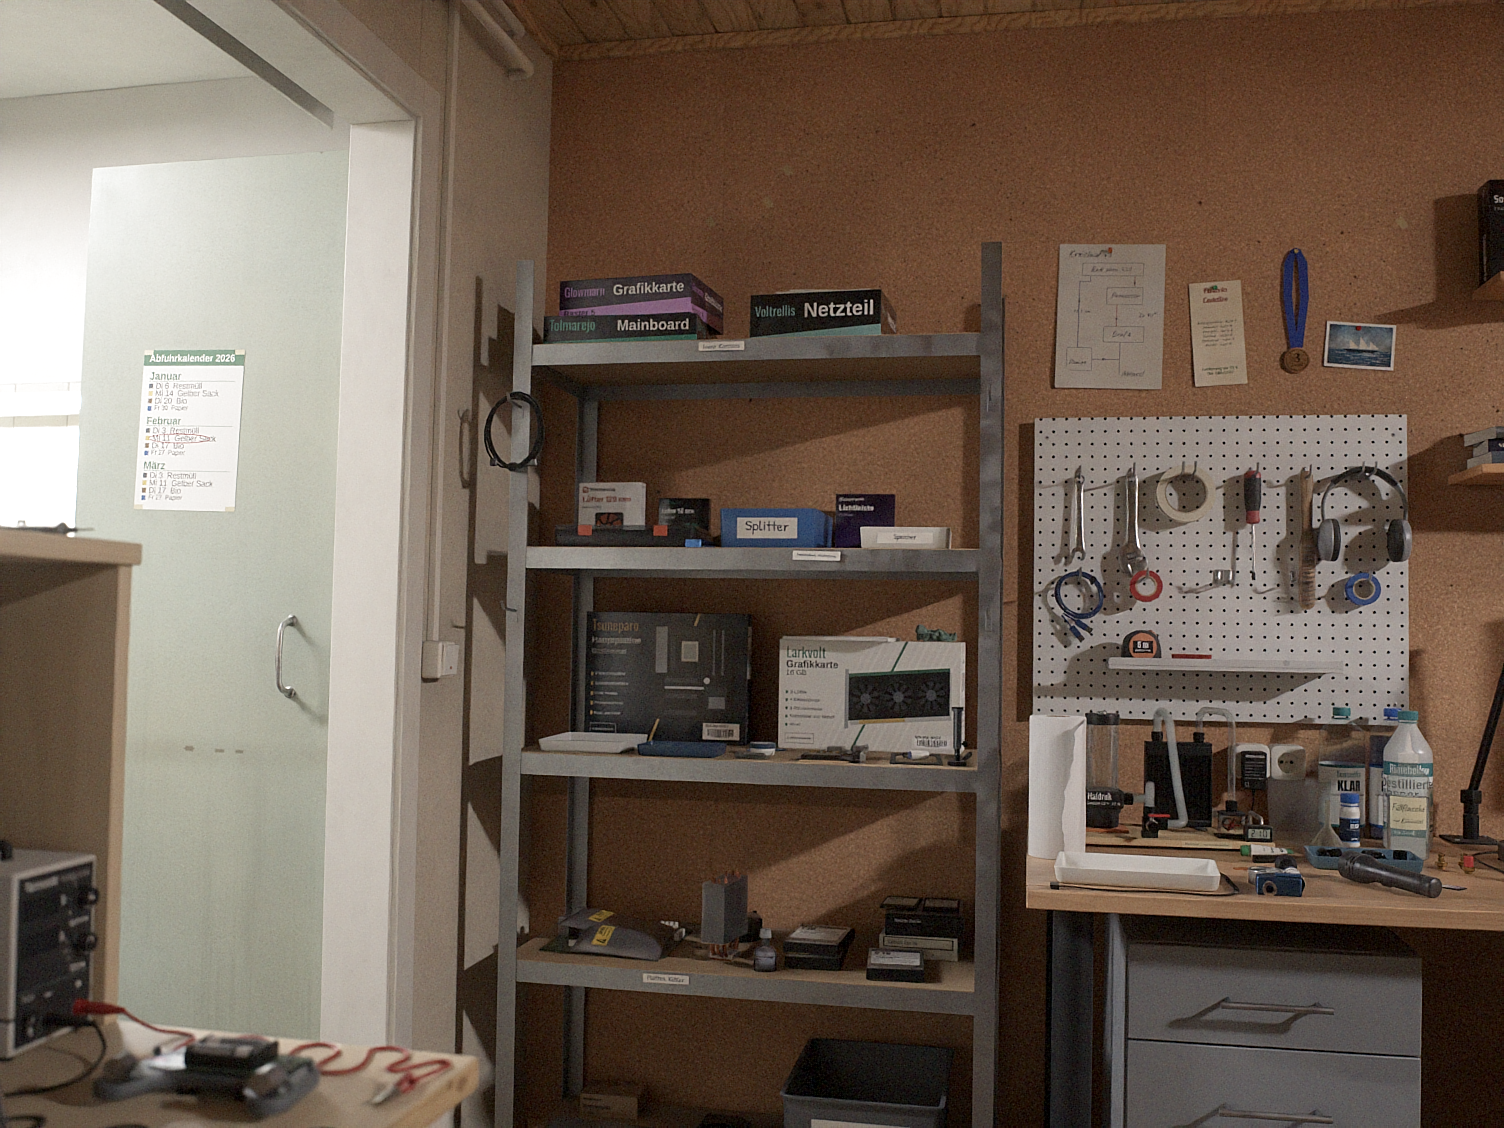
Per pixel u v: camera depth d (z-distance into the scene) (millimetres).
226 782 2382
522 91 2803
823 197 2836
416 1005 2340
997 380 2324
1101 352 2700
